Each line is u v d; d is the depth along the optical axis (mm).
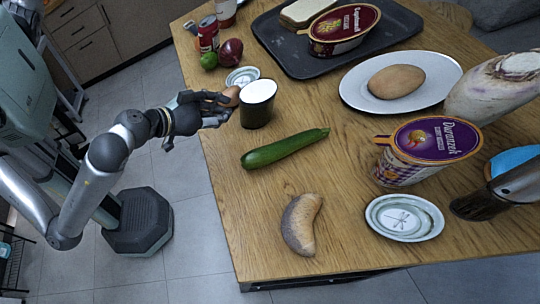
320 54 587
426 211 382
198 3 2172
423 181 410
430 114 446
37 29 701
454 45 476
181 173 1774
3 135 660
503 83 309
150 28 2337
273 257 464
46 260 2028
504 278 899
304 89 585
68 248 556
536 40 1155
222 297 1303
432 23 513
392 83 466
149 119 409
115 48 2491
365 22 526
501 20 1203
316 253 435
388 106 476
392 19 553
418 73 447
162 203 1476
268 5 769
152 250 1491
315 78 584
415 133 358
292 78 614
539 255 885
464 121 337
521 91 302
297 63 622
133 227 1462
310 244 415
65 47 2456
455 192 386
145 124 401
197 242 1497
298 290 1165
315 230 451
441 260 362
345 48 553
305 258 440
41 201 538
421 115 452
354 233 423
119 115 403
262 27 734
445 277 967
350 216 436
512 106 317
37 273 2012
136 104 2372
